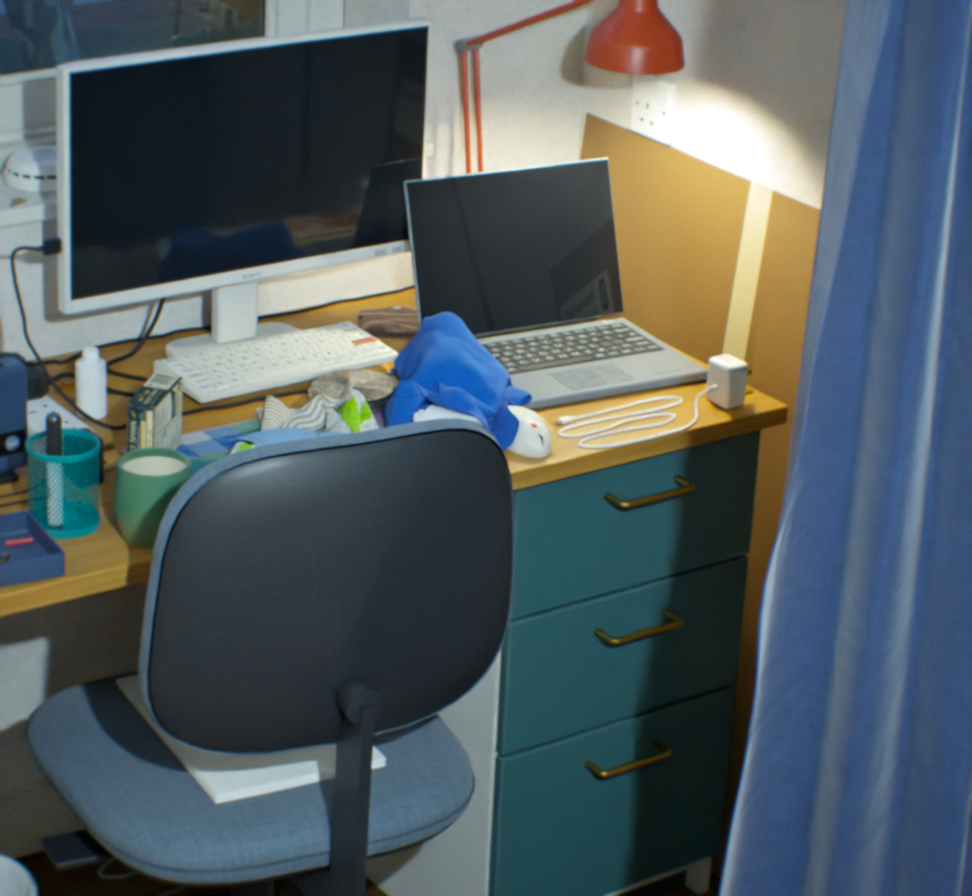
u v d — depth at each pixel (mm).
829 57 3256
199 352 3264
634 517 3210
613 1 3600
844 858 2364
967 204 2171
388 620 2674
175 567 2572
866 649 2278
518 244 3410
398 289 3588
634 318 3654
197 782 2878
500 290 3401
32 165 3271
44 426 3021
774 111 3365
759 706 2343
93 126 3073
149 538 2786
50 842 2920
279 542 2575
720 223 3485
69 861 2886
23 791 3543
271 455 2591
